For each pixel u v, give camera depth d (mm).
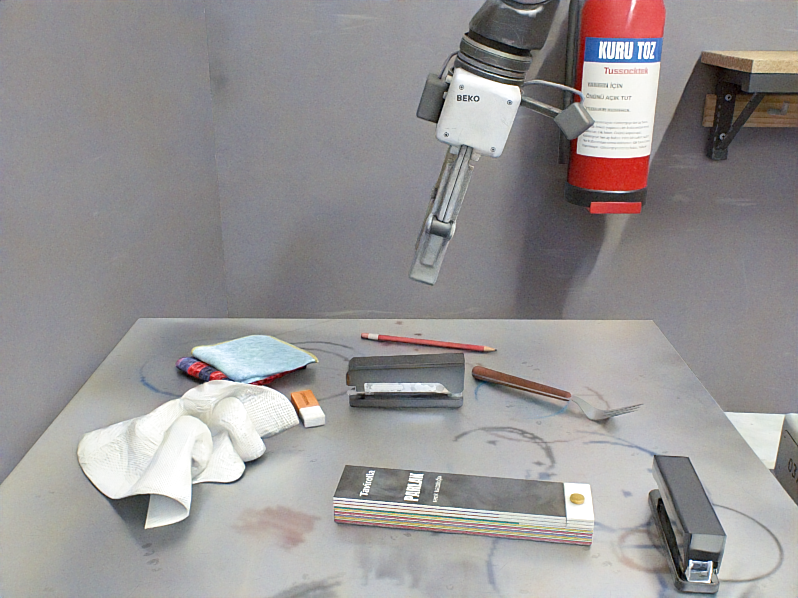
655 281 1684
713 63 1461
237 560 626
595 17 1366
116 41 1040
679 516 598
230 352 946
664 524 654
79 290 924
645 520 676
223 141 1586
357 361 859
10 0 759
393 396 864
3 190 747
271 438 801
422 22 1508
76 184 914
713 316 1711
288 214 1637
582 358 982
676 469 661
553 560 627
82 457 759
